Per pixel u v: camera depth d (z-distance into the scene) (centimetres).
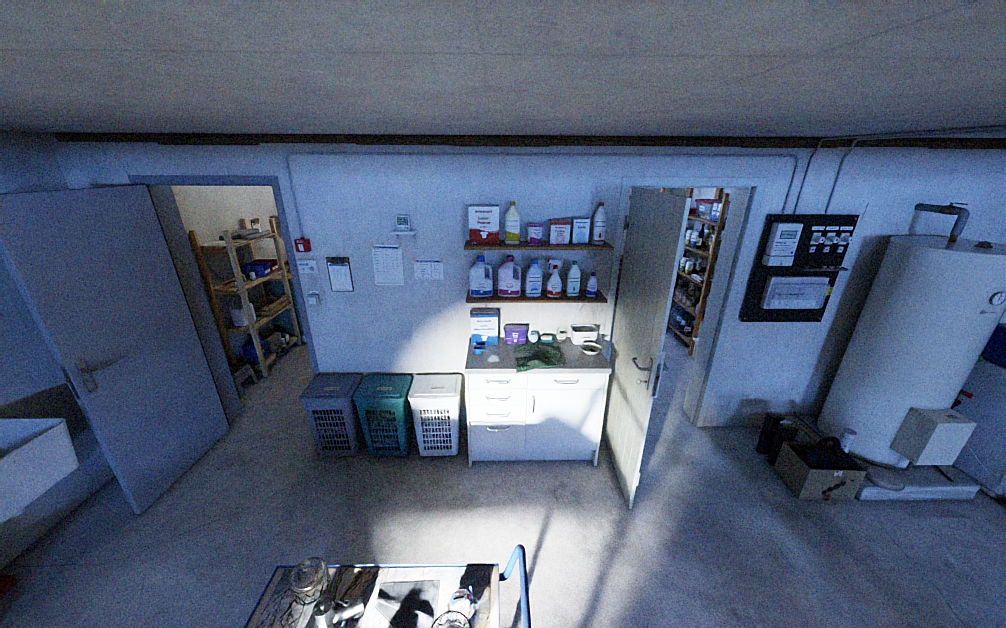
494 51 55.8
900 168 253.0
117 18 43.4
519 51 55.8
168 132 230.2
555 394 264.6
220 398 321.5
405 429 289.3
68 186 249.9
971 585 209.8
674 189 579.2
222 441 314.1
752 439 319.3
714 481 277.2
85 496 260.0
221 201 389.3
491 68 66.2
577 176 252.1
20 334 224.6
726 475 282.5
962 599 203.0
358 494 265.0
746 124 163.4
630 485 249.9
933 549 229.2
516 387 261.9
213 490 267.6
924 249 232.5
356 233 264.6
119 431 233.4
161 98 100.8
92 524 242.3
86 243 213.9
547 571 215.9
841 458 259.3
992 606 199.9
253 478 277.8
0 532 215.4
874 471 264.6
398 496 263.5
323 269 274.3
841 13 40.9
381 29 46.7
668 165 250.2
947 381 244.1
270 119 152.4
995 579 212.9
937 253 227.8
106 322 225.1
